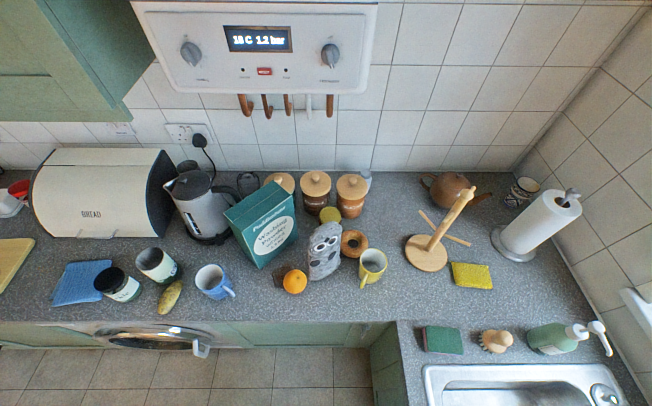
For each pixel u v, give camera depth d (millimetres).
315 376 1449
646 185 666
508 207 1017
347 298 803
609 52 747
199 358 1493
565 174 888
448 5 655
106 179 849
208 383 1424
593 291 795
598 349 728
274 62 477
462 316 776
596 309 786
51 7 414
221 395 1393
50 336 1145
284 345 1341
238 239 780
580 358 715
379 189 1063
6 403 1362
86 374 1441
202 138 952
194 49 447
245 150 1032
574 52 746
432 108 887
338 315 773
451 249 907
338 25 431
